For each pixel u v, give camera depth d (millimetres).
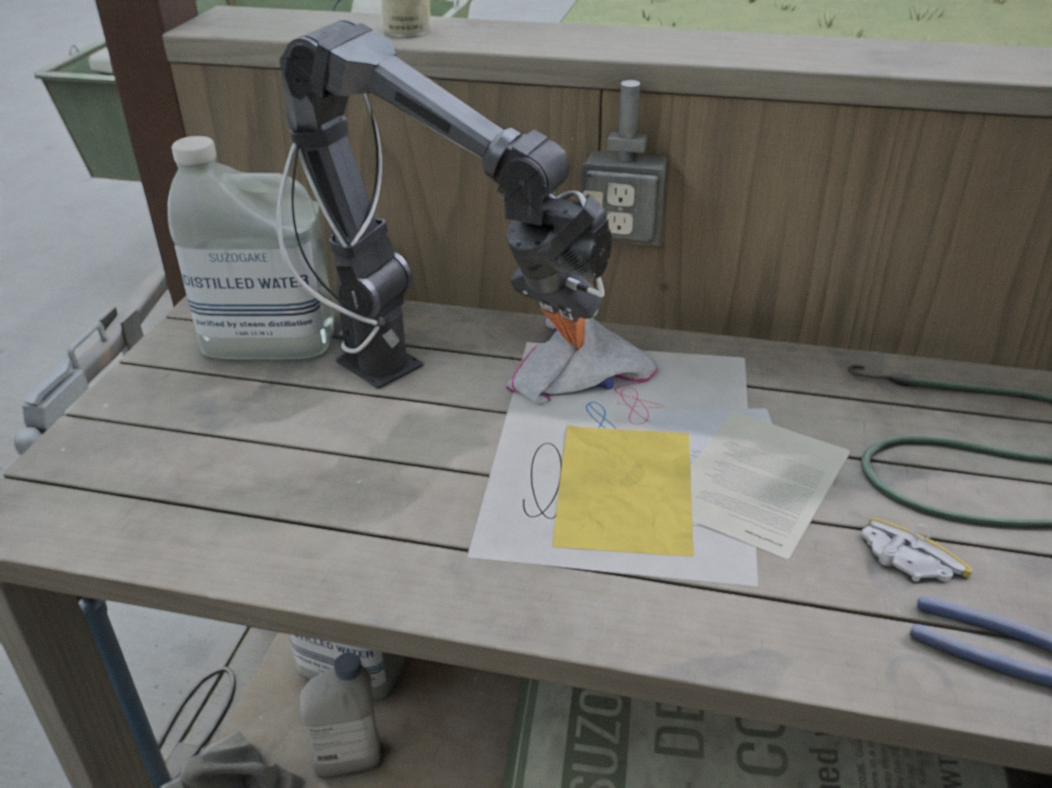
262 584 986
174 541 1038
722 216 1300
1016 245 1232
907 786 1227
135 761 1348
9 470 1138
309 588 981
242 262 1232
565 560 1008
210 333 1298
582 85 1237
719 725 1314
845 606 953
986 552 1010
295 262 1235
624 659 903
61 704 1171
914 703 860
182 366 1313
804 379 1270
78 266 3387
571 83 1239
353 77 1040
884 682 879
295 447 1171
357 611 955
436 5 3469
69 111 2804
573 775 1269
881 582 978
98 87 2737
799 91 1180
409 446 1166
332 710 1428
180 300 1605
